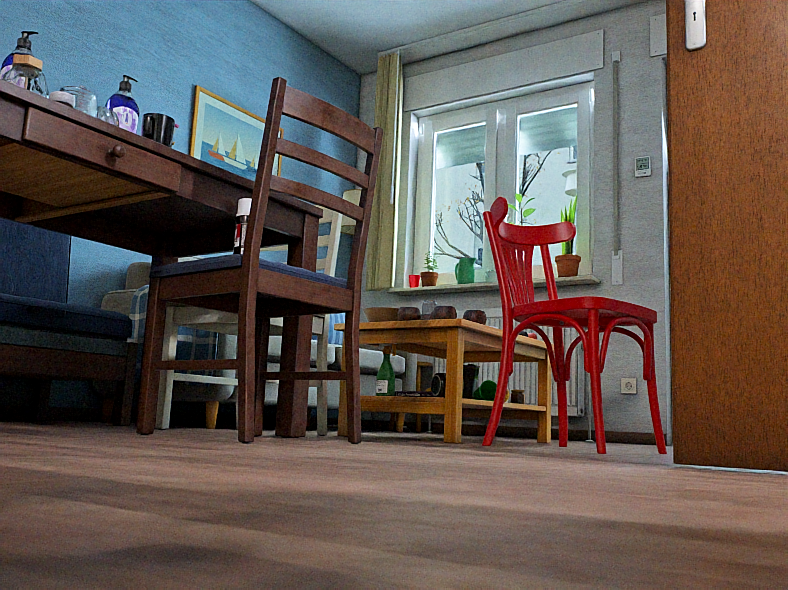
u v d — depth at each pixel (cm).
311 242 243.3
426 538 46.3
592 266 432.7
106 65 361.7
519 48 471.4
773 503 81.7
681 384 155.5
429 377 468.5
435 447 207.0
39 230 314.9
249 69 444.0
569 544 46.5
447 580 34.4
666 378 391.0
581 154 445.6
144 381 203.2
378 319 284.9
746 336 150.2
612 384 405.4
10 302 251.3
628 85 427.9
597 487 92.4
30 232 311.4
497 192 474.8
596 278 412.8
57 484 68.1
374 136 217.8
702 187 159.6
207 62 416.4
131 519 48.8
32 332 258.3
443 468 116.0
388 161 482.1
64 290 321.8
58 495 59.9
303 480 83.5
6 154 176.5
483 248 472.5
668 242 410.5
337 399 365.0
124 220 263.2
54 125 169.1
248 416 177.0
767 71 156.2
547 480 100.4
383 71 495.6
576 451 227.7
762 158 154.0
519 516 59.5
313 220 244.8
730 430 149.0
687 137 163.1
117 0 369.1
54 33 339.8
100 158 178.5
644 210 411.2
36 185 200.4
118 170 182.6
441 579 34.6
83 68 351.2
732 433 148.8
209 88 416.6
